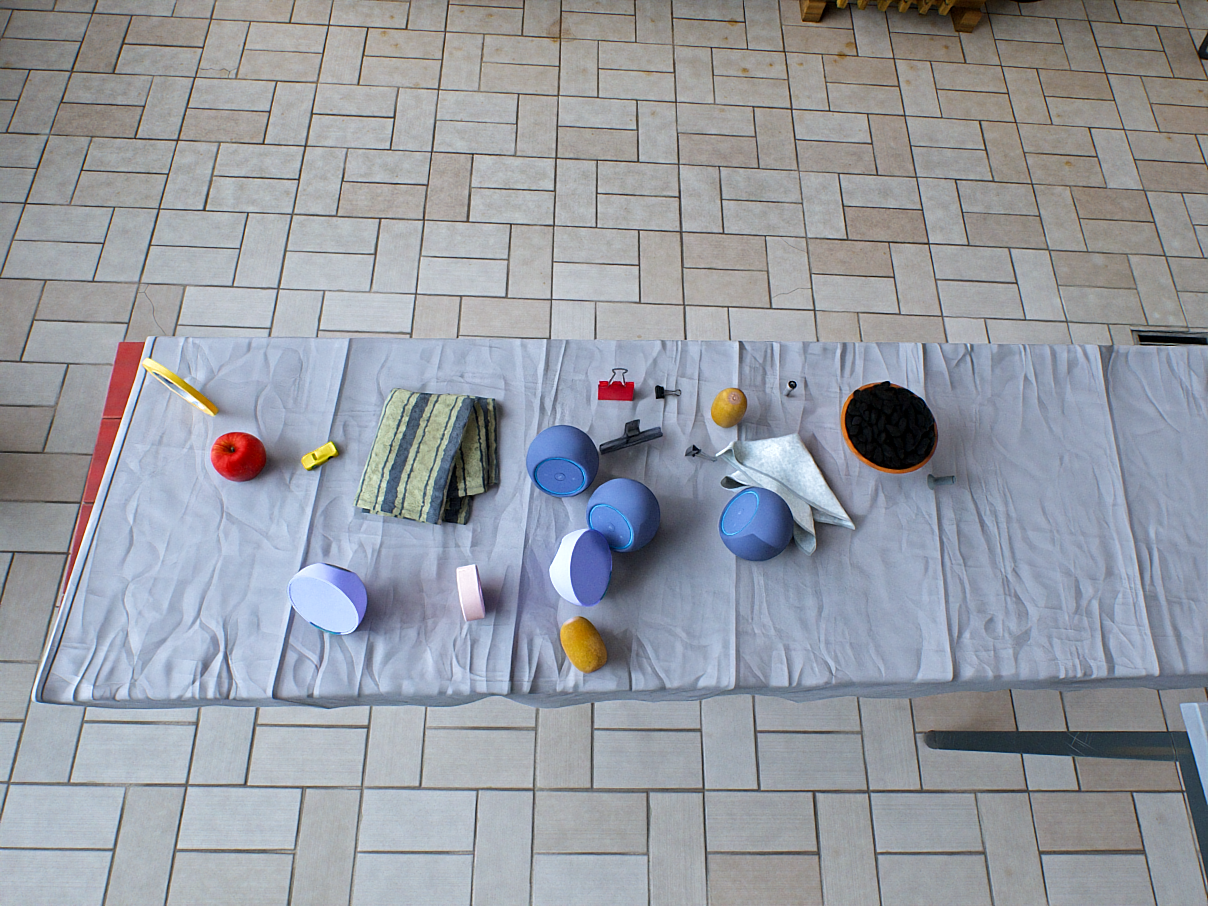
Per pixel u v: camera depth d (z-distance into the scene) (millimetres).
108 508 981
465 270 2047
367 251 2050
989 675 968
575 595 905
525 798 1586
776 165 2243
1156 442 1109
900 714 1694
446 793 1581
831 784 1632
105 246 2008
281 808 1552
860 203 2211
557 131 2243
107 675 905
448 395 1031
